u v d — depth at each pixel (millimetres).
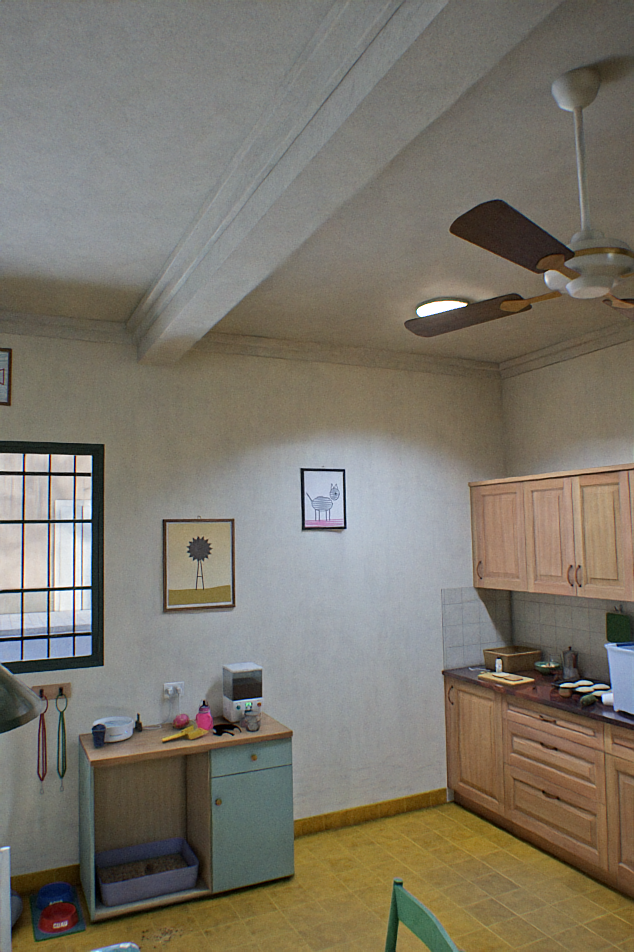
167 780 3894
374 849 4024
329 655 4429
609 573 3865
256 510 4301
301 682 4331
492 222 1457
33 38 1665
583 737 3645
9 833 3552
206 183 2410
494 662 4743
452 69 1497
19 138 2095
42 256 3002
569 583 4109
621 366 4227
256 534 4288
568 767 3735
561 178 2416
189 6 1579
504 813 4189
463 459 5020
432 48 1428
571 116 2043
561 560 4201
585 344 4452
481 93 1930
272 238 2364
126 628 3903
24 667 3669
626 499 3769
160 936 3148
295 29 1665
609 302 2005
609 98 1954
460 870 3741
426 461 4879
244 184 2268
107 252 2981
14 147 2144
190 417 4171
